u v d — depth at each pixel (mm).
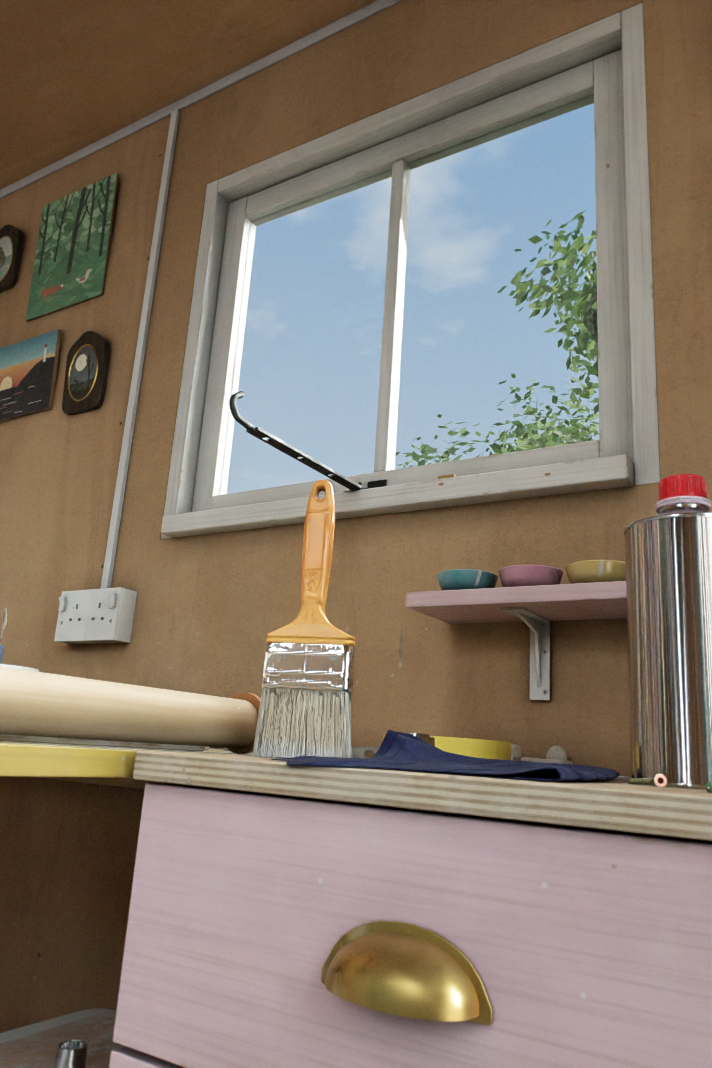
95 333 1556
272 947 483
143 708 621
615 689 893
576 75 1173
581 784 429
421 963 416
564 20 1171
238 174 1483
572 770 460
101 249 1643
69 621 1359
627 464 923
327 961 459
